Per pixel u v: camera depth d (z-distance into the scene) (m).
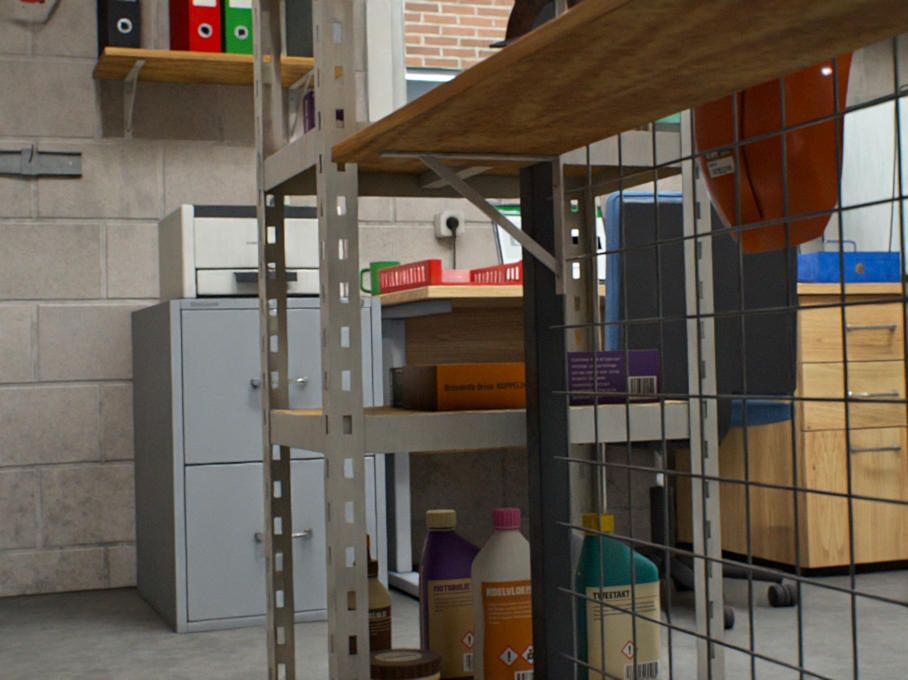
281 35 3.858
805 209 1.414
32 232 3.612
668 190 4.261
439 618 1.876
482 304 3.586
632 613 1.450
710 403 1.774
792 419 1.183
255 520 3.060
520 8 1.506
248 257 3.204
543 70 1.094
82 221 3.662
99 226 3.671
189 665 2.671
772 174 1.415
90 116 3.673
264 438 1.925
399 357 3.524
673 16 0.932
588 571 1.792
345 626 1.599
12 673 2.642
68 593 3.586
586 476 2.104
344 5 1.624
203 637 2.947
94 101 3.679
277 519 3.077
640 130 1.816
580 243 2.114
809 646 2.691
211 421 3.034
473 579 1.766
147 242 3.713
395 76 4.032
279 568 3.075
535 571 1.642
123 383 3.684
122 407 3.675
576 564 1.943
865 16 0.946
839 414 3.522
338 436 1.604
